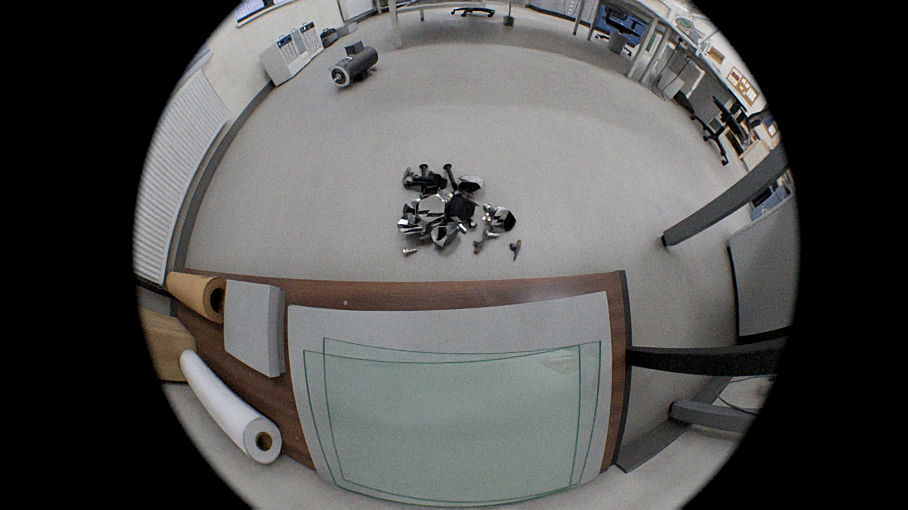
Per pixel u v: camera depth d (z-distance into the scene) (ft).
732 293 1.312
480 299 1.192
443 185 1.651
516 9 6.300
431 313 1.089
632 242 1.547
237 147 2.245
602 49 3.992
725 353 0.294
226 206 1.717
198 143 1.176
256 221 1.606
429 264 1.476
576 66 2.795
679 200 1.756
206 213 1.716
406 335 1.049
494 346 1.036
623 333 1.104
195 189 1.566
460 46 2.868
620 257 1.501
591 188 1.712
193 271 1.143
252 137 2.255
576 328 1.058
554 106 2.127
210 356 0.837
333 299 1.172
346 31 4.405
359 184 1.700
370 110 2.083
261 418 0.653
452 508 0.666
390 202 1.635
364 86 2.345
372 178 1.718
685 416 0.701
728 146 3.546
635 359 0.952
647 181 1.802
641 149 1.992
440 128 1.918
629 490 0.388
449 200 1.473
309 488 0.459
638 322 1.320
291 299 1.155
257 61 1.929
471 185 1.548
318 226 1.571
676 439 0.594
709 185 1.978
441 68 2.444
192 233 1.590
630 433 0.971
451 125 1.933
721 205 0.729
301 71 3.286
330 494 0.507
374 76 2.456
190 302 0.666
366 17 6.453
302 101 2.423
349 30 4.423
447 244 1.460
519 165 1.764
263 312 0.931
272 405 0.848
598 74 2.784
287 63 2.634
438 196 1.479
